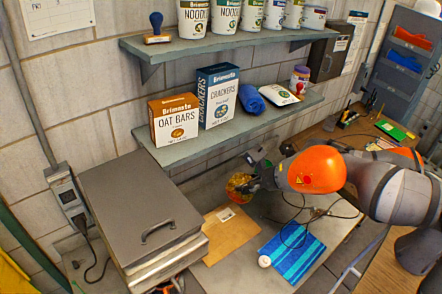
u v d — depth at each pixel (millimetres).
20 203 693
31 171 663
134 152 693
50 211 786
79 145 722
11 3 403
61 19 488
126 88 711
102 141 767
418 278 928
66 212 760
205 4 537
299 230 1034
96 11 529
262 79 1061
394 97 1819
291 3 730
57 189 687
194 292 774
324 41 1055
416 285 903
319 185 564
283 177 658
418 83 1590
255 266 917
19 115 556
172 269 545
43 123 612
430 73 1792
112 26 577
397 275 955
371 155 833
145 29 634
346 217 1088
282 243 988
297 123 1522
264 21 740
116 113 740
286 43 1013
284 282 865
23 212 717
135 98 751
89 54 585
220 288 852
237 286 857
